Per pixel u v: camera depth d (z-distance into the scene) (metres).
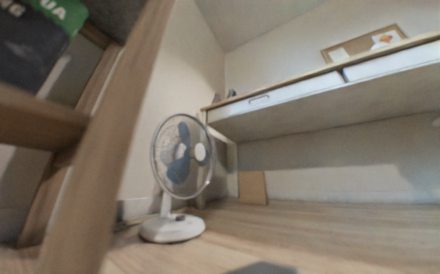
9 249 0.235
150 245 0.314
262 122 0.943
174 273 0.217
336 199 0.903
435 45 0.430
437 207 0.577
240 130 1.095
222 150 1.445
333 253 0.271
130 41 0.198
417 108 0.720
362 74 0.541
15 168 0.305
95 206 0.121
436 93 0.580
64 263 0.095
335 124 0.965
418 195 0.698
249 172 0.979
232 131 1.117
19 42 0.192
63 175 0.336
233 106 0.875
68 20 0.261
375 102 0.679
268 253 0.283
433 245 0.255
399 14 1.032
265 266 0.182
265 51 1.739
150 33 0.223
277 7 1.565
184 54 1.121
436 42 0.430
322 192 0.959
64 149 0.289
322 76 0.631
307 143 1.129
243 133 1.163
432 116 0.766
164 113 0.808
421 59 0.445
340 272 0.209
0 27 0.172
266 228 0.440
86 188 0.118
